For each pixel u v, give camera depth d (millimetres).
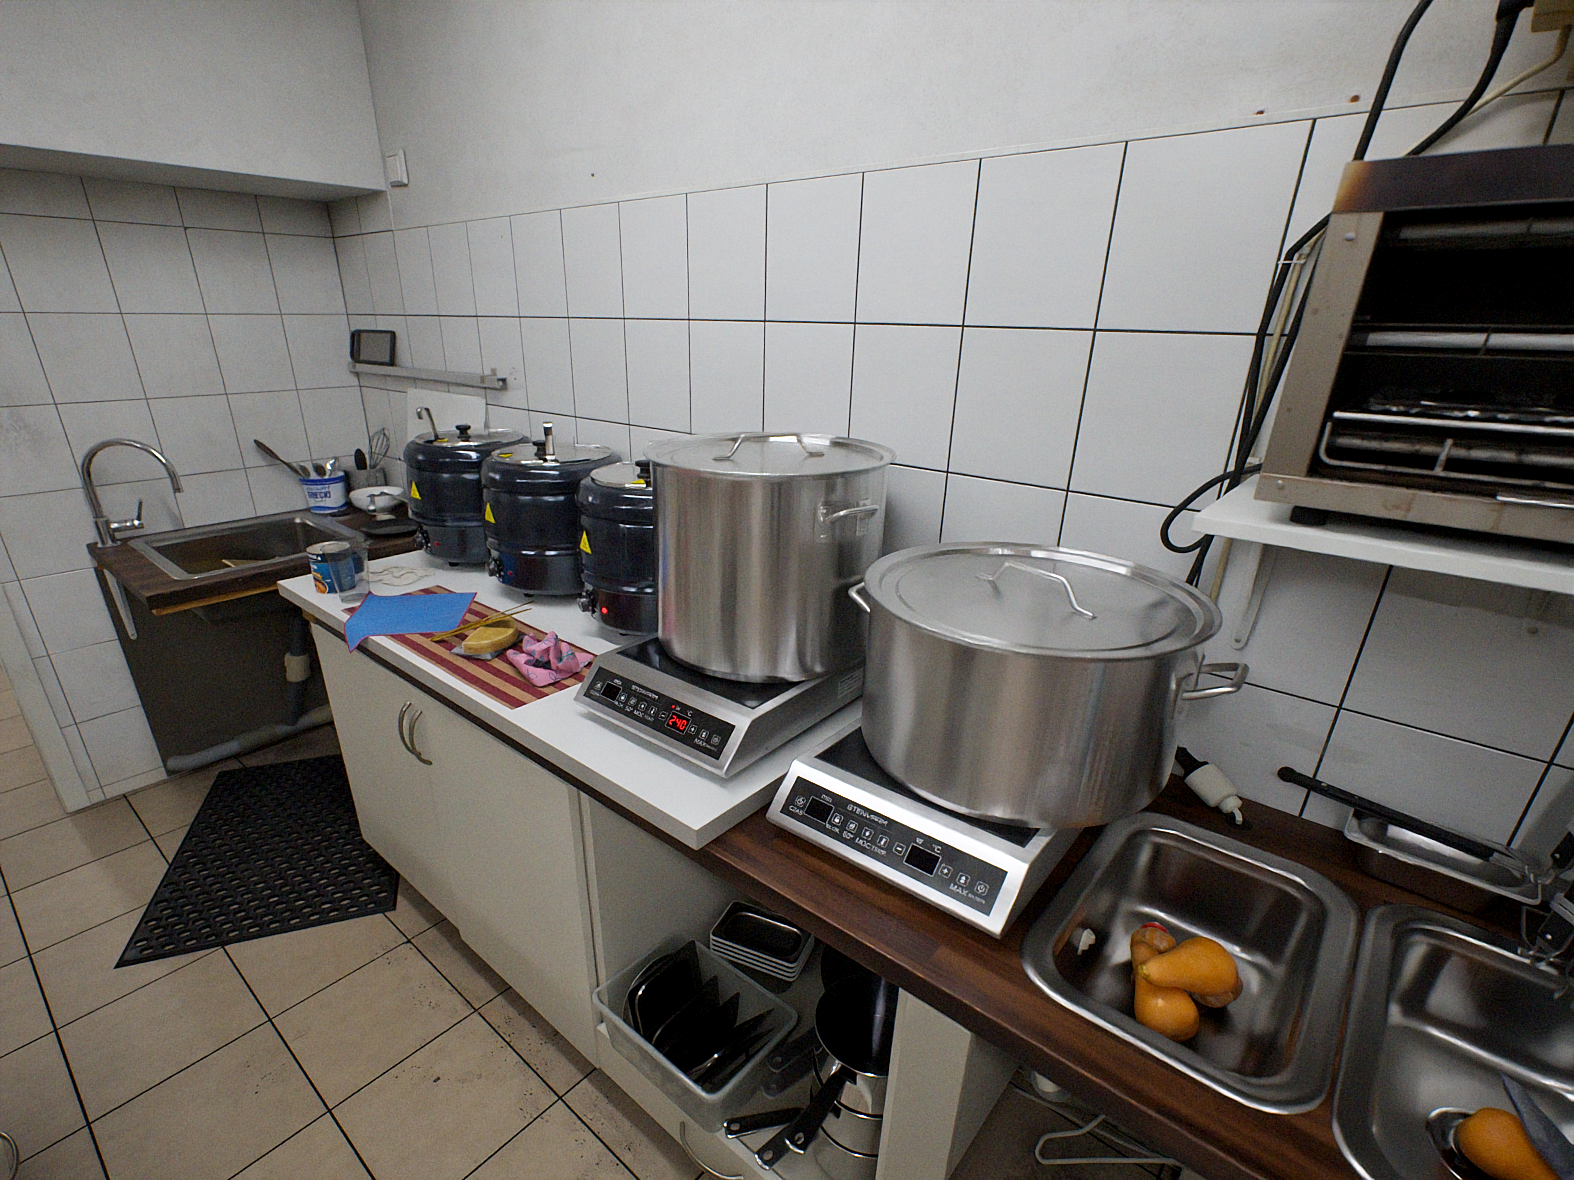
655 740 1121
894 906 901
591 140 1586
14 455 2018
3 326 1939
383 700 1625
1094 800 861
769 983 1453
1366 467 682
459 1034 1624
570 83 1577
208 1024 1638
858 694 1278
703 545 1082
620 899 1331
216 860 2117
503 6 1638
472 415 2145
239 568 1974
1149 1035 738
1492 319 780
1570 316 744
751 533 1051
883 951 836
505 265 1891
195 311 2220
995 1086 1341
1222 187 924
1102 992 955
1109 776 851
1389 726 974
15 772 2516
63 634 2195
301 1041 1603
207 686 2513
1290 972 949
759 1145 1201
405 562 1990
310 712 2751
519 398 2017
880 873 907
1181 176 947
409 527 2357
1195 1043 889
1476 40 761
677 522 1100
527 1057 1576
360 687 1698
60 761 2261
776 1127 1141
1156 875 1064
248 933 1866
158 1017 1653
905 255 1212
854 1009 1213
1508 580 629
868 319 1288
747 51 1291
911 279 1217
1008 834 881
